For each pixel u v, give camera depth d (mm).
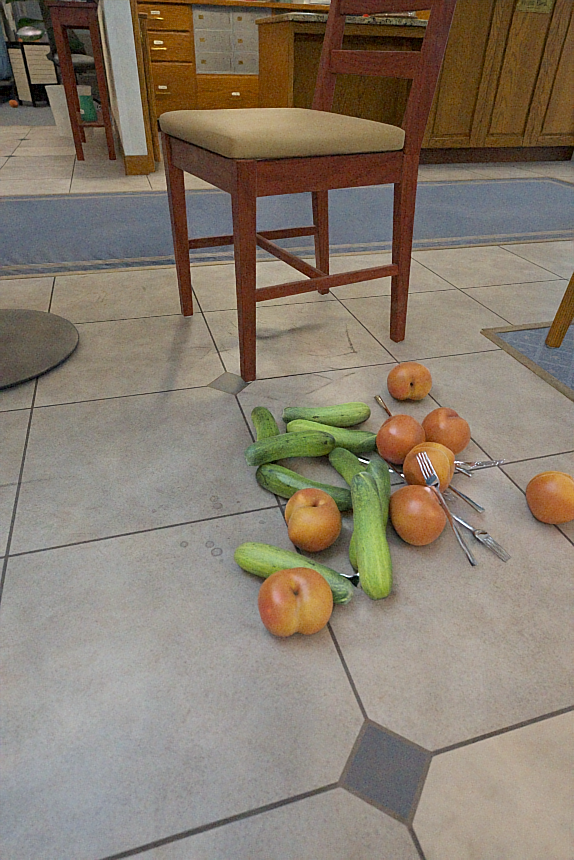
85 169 3159
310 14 2882
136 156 3009
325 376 1203
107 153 3654
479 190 2931
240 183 928
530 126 3621
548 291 1678
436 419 949
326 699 602
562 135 3734
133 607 694
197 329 1389
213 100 4578
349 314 1493
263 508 851
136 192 2689
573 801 524
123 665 629
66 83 3155
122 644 651
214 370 1213
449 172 3366
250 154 914
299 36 3216
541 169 3540
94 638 657
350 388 1162
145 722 576
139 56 2814
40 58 6060
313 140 951
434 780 537
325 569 704
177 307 1504
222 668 629
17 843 486
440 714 591
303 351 1301
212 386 1154
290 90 3095
